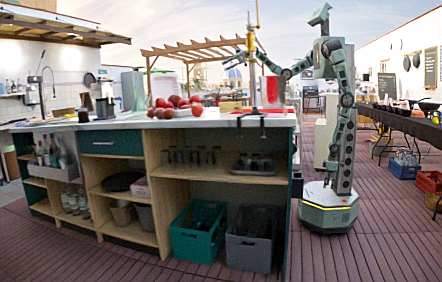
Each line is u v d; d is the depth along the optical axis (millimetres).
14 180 3072
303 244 1562
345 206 1515
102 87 1508
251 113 1197
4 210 2074
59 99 4551
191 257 1470
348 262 1308
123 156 1380
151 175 1349
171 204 1612
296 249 1519
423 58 3891
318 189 1822
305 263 1369
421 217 1598
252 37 1057
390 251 1313
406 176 2359
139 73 6835
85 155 1490
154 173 1340
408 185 2216
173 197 1642
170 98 1462
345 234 1600
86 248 1580
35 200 2041
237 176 1228
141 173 1827
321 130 2801
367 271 1196
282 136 1606
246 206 1730
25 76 3684
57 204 1841
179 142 1734
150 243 1488
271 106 1534
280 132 1604
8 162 2993
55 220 1819
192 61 11366
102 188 1609
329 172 1524
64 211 1903
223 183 1816
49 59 4202
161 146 1485
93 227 1664
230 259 1386
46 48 4092
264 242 1282
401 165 2486
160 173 1336
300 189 1277
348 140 1577
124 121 1327
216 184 1836
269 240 1269
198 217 1875
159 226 1448
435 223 1471
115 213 1645
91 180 1606
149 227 1601
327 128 2761
